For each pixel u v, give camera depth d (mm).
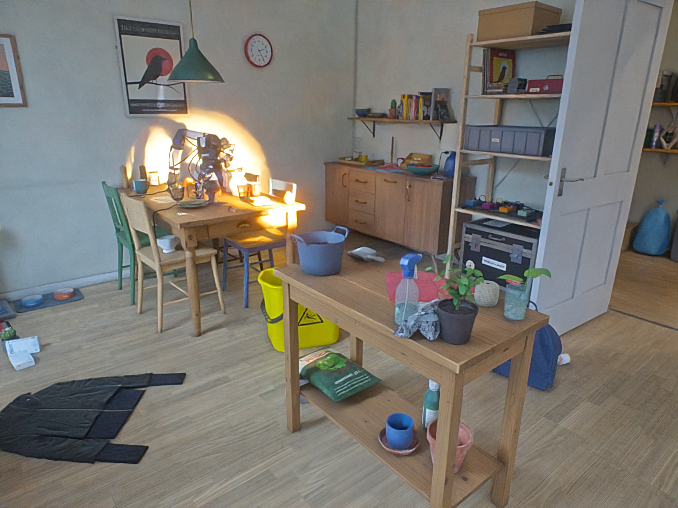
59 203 3347
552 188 2386
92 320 3025
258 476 1768
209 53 3760
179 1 3519
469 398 2258
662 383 2400
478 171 3834
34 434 1947
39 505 1630
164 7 3464
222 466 1815
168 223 2843
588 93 2362
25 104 3062
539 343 2234
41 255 3357
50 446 1882
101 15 3223
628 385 2379
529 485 1741
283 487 1718
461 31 3708
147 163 3667
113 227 3625
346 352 2667
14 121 3061
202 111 3843
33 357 2577
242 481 1744
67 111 3237
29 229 3269
